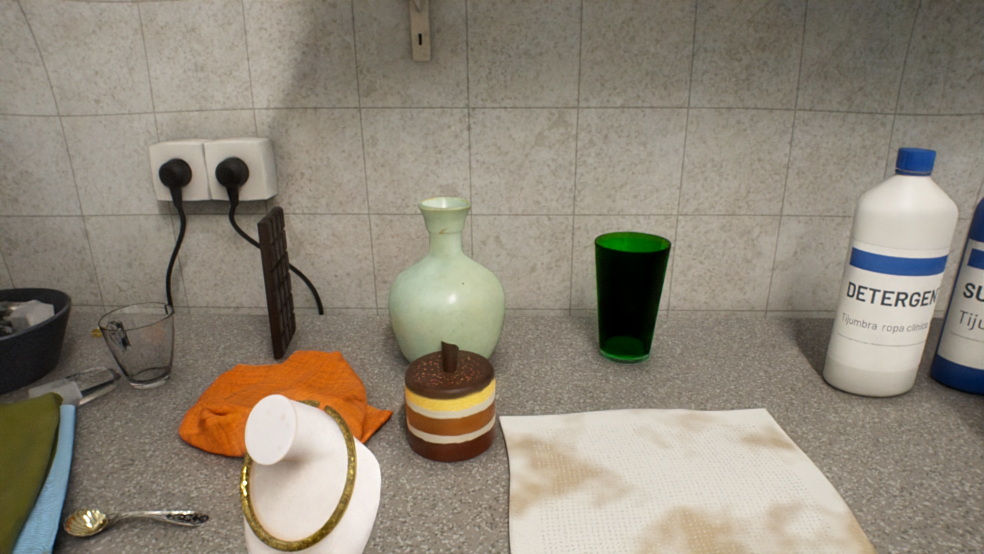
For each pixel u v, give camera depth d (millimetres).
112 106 825
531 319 856
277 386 657
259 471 357
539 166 841
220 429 544
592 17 772
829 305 902
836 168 830
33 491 454
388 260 896
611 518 476
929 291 600
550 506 489
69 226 890
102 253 904
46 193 872
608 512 482
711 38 776
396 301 669
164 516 467
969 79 782
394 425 607
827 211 851
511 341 788
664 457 549
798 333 807
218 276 912
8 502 445
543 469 533
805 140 818
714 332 812
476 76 801
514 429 589
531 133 825
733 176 838
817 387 671
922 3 751
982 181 829
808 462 534
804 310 906
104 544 447
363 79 807
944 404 628
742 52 781
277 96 817
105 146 846
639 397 655
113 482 516
